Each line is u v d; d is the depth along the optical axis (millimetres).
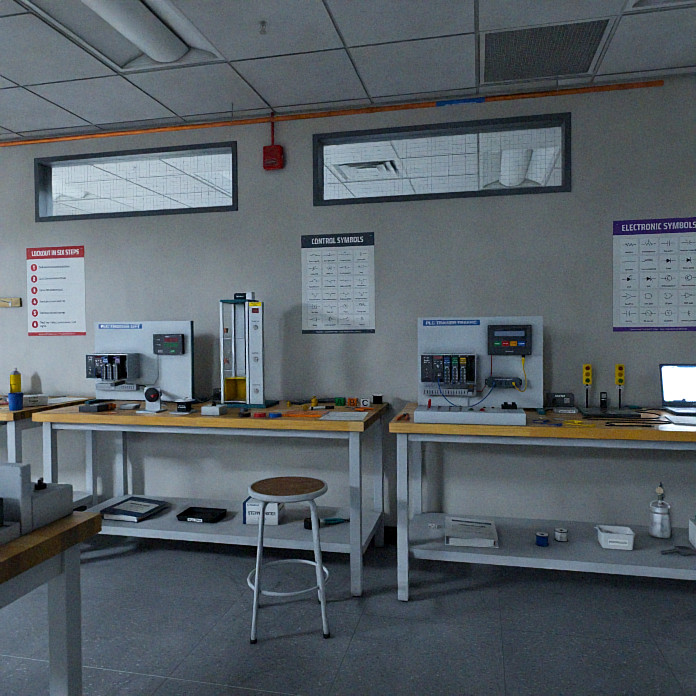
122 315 3850
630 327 3166
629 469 3186
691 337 3102
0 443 4088
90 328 3906
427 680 2120
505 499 3336
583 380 3018
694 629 2462
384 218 3449
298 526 3155
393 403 3465
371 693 2046
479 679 2123
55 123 3712
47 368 3988
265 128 3599
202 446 3746
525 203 3271
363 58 2859
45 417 3090
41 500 1278
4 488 1231
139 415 2992
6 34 2601
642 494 3175
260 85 3164
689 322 3101
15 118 3620
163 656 2291
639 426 2529
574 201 3214
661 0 2417
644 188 3134
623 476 3194
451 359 3086
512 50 2808
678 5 2430
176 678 2145
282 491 2454
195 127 3453
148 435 3830
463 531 2926
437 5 2398
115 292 3858
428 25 2555
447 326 3087
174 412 3039
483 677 2135
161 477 3817
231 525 3180
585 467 3236
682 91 3082
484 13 2462
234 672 2179
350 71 3002
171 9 2463
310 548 2929
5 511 1232
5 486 1230
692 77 3070
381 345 3472
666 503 2952
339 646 2353
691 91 3073
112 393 3542
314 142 3526
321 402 3450
